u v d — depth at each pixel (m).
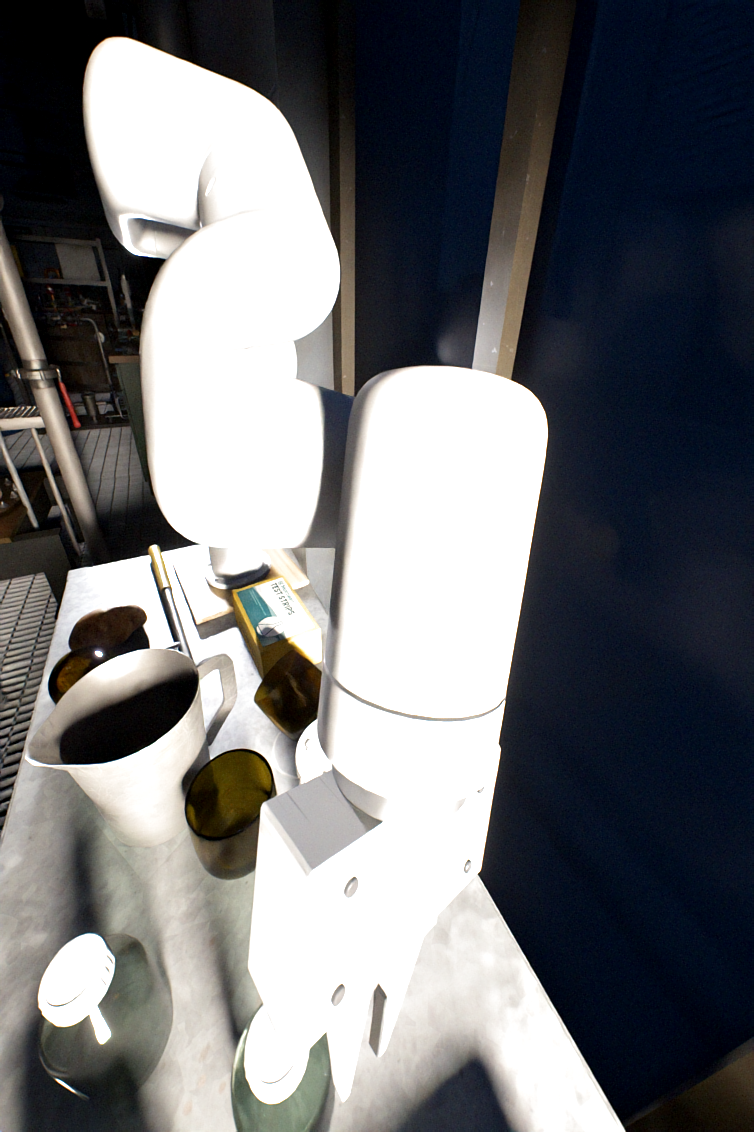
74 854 0.385
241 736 0.495
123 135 0.239
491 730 0.140
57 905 0.353
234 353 0.525
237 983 0.317
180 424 0.141
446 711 0.128
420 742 0.128
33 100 11.520
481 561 0.122
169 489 0.148
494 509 0.121
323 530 0.181
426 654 0.125
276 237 0.213
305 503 0.165
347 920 0.135
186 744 0.366
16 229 12.222
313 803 0.146
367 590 0.130
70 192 12.603
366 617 0.130
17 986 0.311
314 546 0.196
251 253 0.206
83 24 2.813
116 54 0.230
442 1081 0.281
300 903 0.124
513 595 0.134
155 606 0.692
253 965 0.148
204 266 0.167
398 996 0.192
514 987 0.322
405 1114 0.269
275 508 0.158
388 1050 0.292
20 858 0.380
